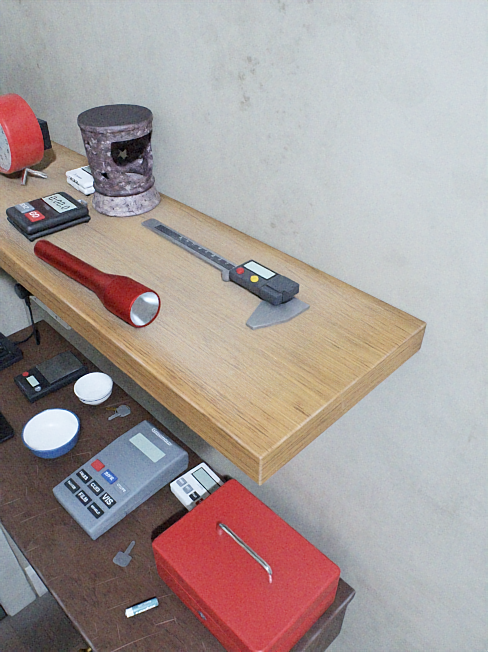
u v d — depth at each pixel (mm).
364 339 437
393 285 467
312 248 519
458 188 386
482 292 408
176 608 717
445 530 555
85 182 641
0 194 658
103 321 457
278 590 655
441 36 348
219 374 406
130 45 582
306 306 467
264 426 365
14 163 648
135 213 607
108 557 775
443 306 439
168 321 457
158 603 723
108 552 781
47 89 758
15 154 639
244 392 391
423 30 354
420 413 509
